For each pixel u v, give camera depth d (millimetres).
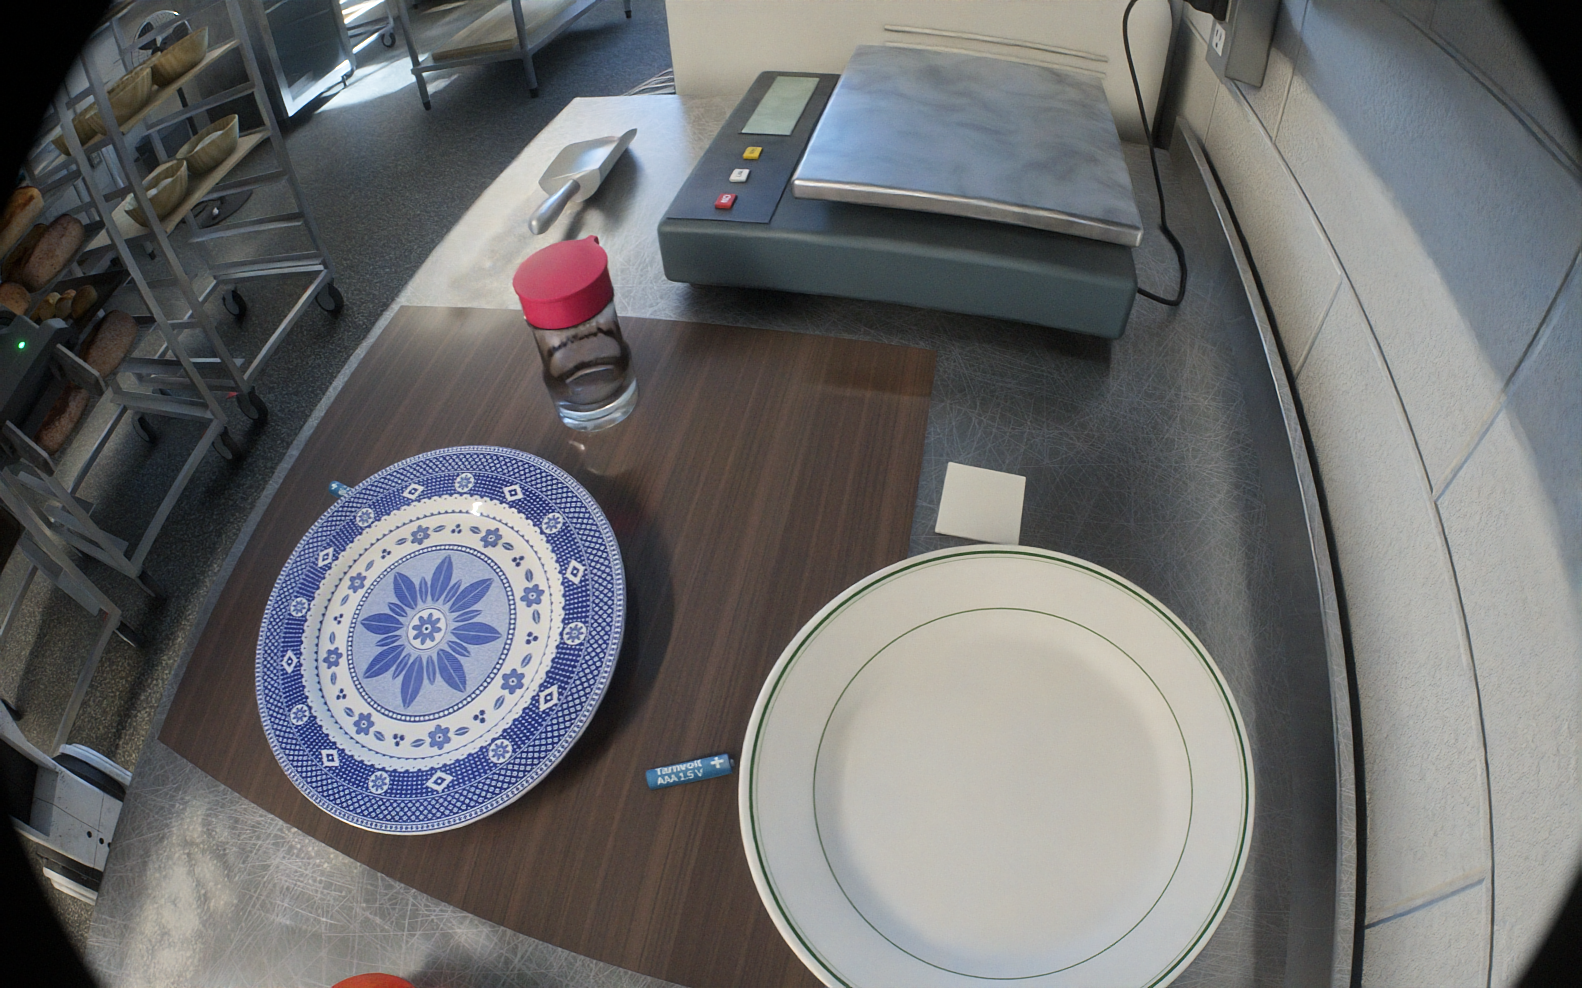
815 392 536
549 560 443
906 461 497
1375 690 346
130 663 1355
